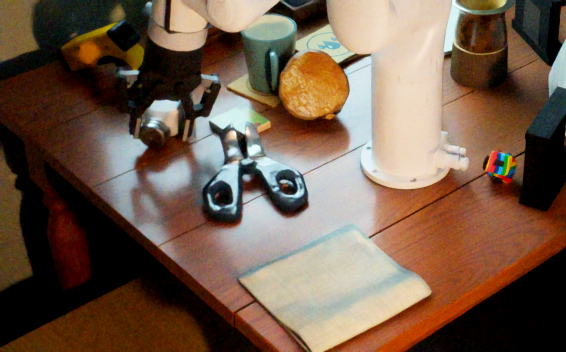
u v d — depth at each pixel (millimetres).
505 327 2527
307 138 1765
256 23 1855
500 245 1580
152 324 1866
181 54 1621
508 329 2522
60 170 1706
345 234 1580
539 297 2607
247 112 1795
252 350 1828
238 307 1468
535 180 1639
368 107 1838
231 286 1498
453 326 2524
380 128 1654
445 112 1834
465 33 1857
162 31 1603
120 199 1633
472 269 1539
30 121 1776
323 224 1603
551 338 2505
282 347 1415
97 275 2266
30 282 2165
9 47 1945
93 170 1684
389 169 1679
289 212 1622
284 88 1770
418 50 1586
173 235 1575
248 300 1478
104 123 1778
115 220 1625
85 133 1756
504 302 2590
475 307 2574
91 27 2036
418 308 1477
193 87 1688
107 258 2266
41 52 1989
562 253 2730
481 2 1898
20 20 1939
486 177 1702
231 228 1590
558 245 1608
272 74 1784
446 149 1699
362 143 1759
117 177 1672
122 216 1604
